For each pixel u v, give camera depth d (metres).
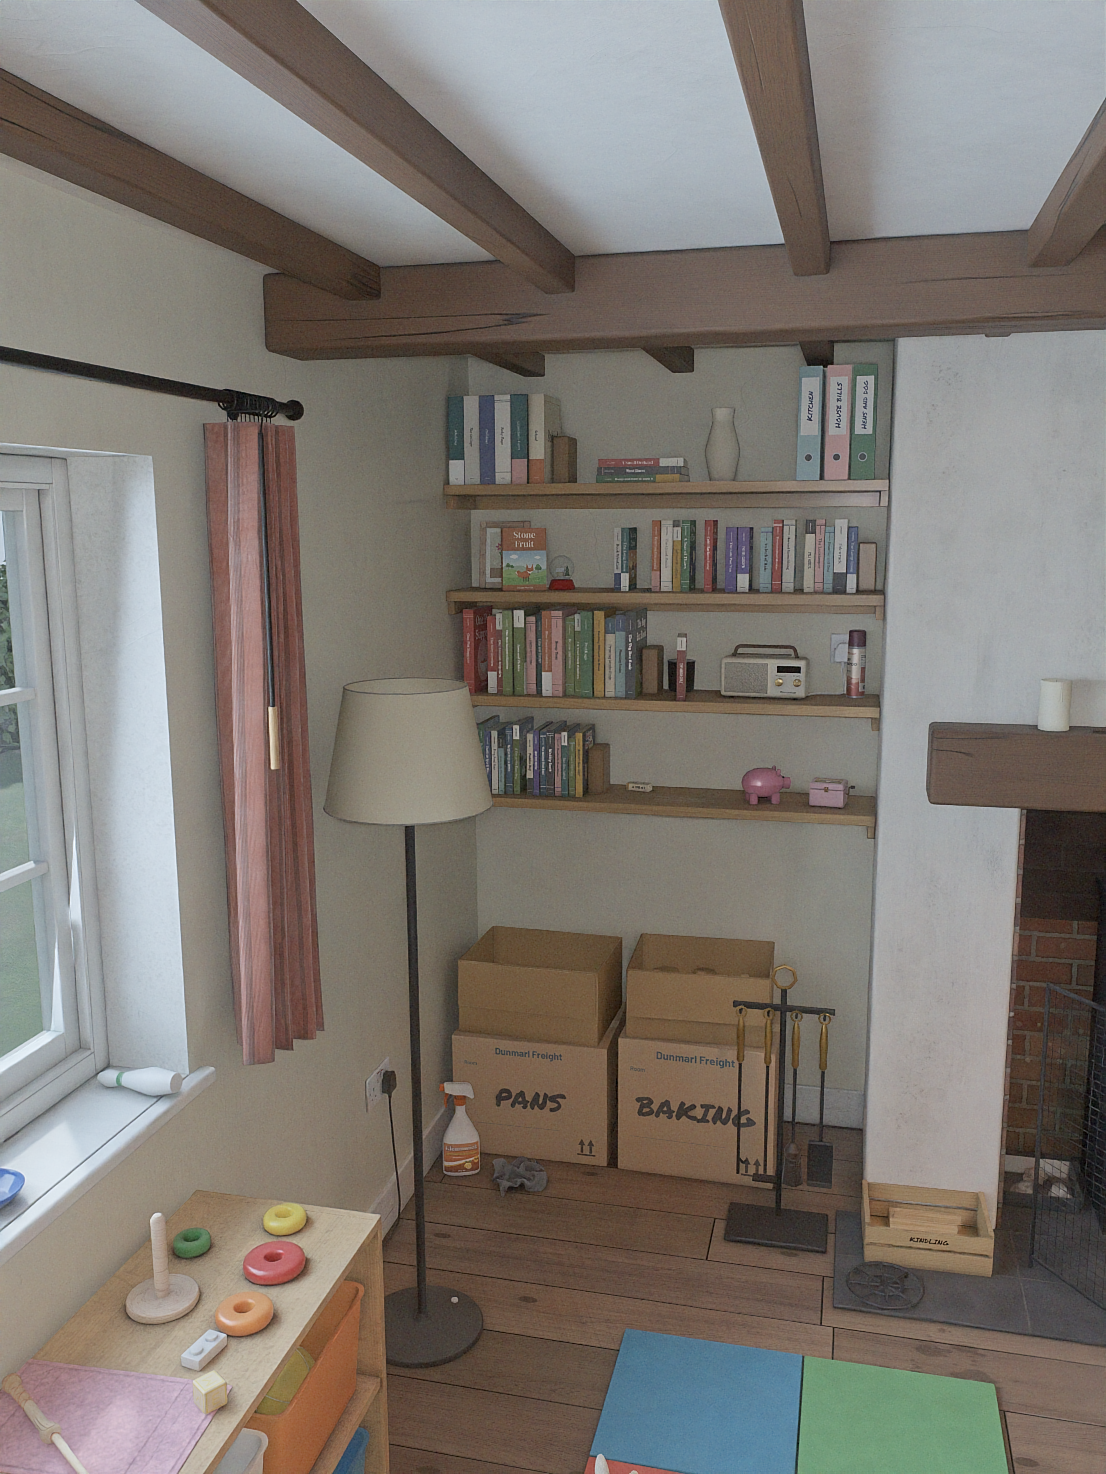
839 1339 2.797
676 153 1.634
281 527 2.221
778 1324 2.850
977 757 2.906
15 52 1.270
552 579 3.572
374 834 3.078
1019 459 2.892
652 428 3.575
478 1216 3.299
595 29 1.219
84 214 1.857
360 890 3.002
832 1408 2.566
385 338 2.358
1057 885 3.457
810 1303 2.925
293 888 2.334
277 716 2.225
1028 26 1.217
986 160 1.674
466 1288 2.990
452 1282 3.014
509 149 1.612
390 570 3.120
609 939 3.776
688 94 1.407
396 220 1.990
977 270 2.092
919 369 2.911
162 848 2.178
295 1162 2.697
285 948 2.299
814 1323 2.853
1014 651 2.965
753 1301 2.934
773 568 3.398
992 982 3.108
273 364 2.466
